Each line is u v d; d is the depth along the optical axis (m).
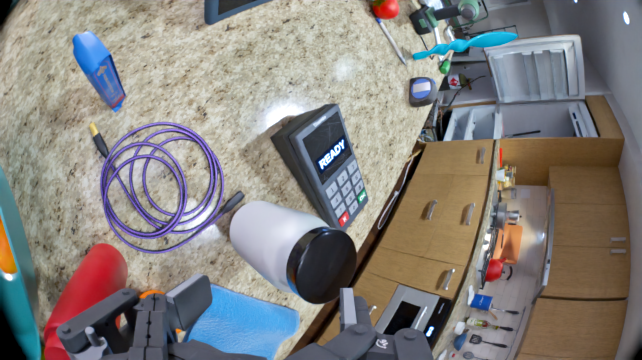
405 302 1.311
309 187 0.295
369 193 0.430
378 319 1.302
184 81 0.216
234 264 0.259
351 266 0.186
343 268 0.178
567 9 1.427
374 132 0.439
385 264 1.616
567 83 1.260
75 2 0.086
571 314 0.640
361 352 0.063
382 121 0.457
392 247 1.697
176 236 0.213
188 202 0.225
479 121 2.410
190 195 0.227
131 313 0.066
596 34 0.869
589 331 0.426
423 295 1.260
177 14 0.196
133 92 0.176
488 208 1.397
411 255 1.546
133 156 0.179
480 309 1.246
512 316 1.136
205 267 0.233
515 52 1.465
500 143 1.778
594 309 0.498
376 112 0.444
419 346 0.060
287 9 0.303
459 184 1.736
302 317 0.327
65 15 0.081
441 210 1.673
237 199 0.257
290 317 0.284
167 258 0.203
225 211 0.248
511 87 1.791
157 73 0.193
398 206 1.976
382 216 1.983
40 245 0.081
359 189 0.342
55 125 0.106
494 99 2.151
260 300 0.272
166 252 0.203
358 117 0.408
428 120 2.139
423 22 0.552
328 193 0.293
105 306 0.052
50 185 0.103
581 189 1.119
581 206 1.047
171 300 0.083
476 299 1.287
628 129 0.648
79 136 0.132
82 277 0.079
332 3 0.366
